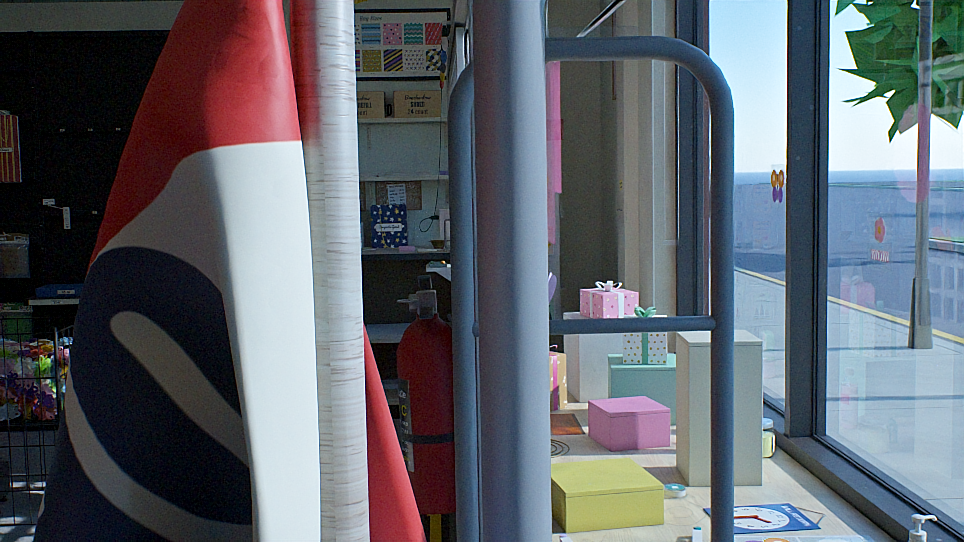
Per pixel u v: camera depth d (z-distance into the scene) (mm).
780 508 2634
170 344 423
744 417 2820
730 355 1594
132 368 417
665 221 4603
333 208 405
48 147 5771
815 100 3074
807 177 3097
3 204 5787
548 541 518
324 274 407
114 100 5766
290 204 382
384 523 503
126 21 5809
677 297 4599
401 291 6001
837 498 2717
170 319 422
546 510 515
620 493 2515
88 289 424
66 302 5528
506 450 504
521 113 490
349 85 407
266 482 363
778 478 2900
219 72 381
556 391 3768
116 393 415
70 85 5748
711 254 1593
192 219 402
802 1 3051
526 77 490
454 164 1549
